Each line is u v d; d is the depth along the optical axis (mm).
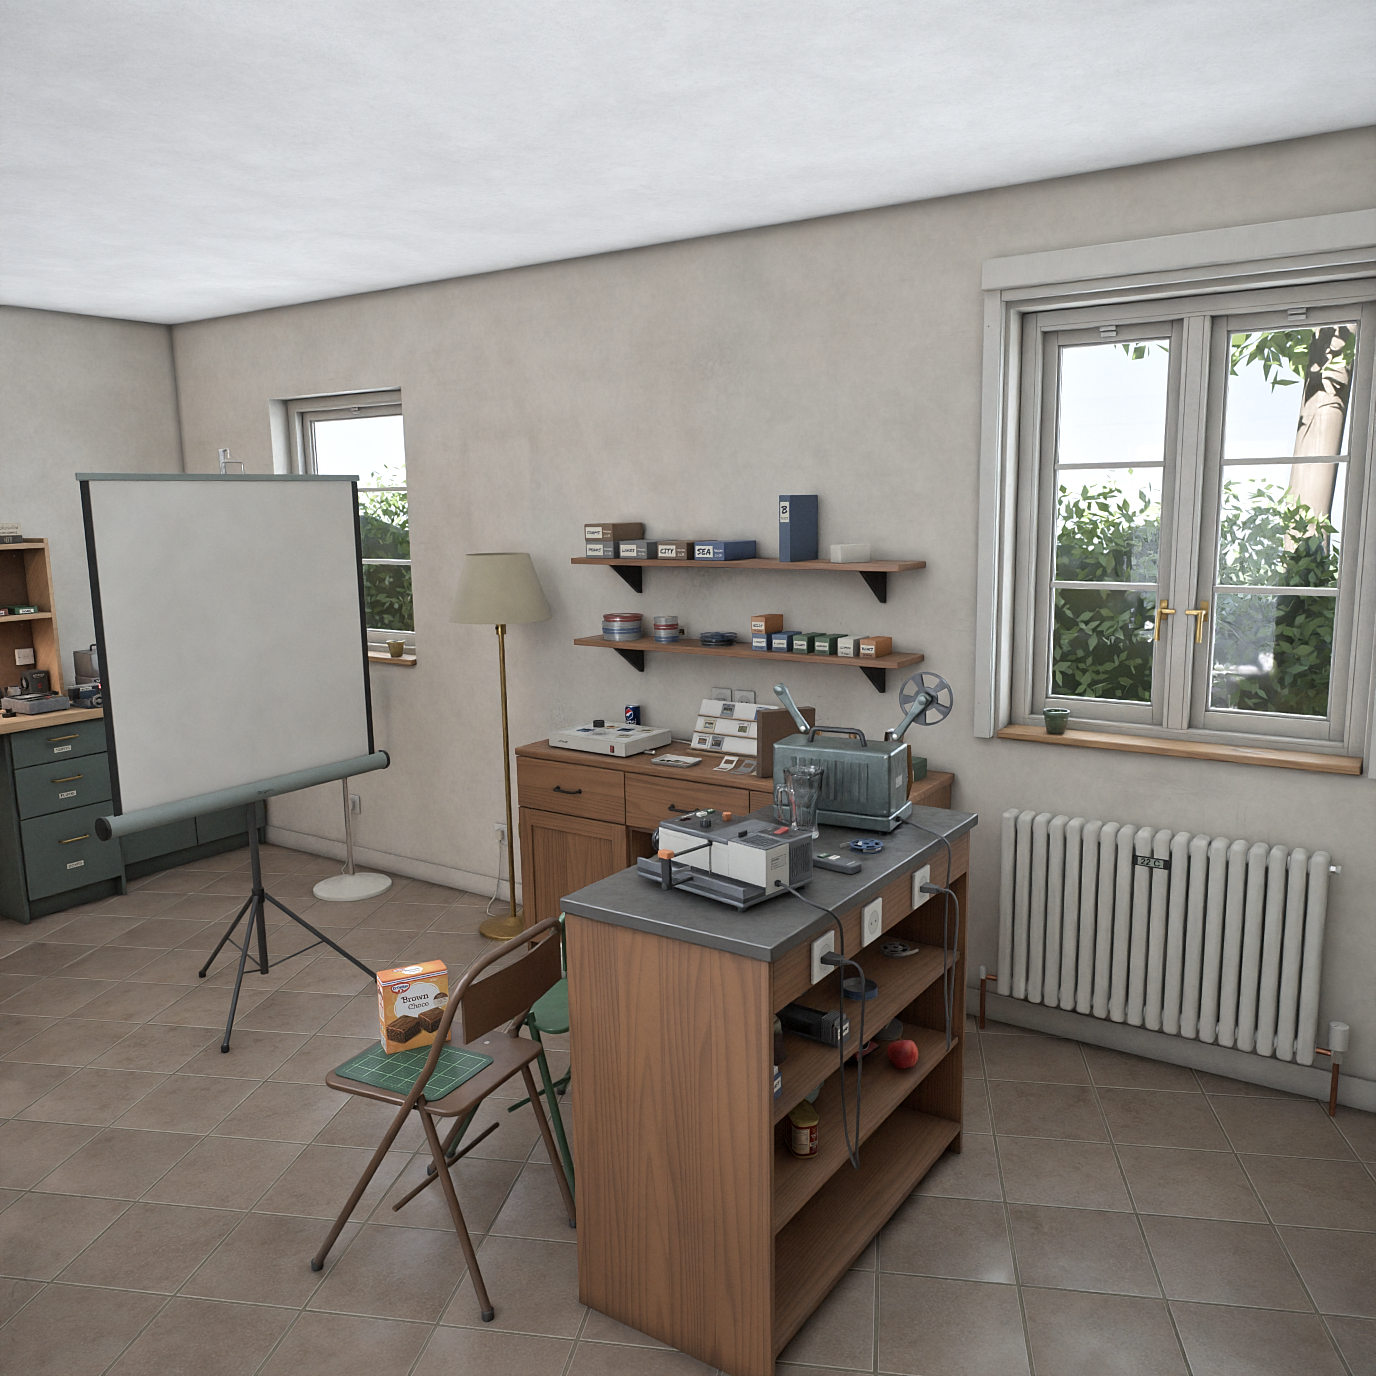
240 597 3777
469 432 4737
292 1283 2576
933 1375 2277
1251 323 3220
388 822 5384
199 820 5576
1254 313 3212
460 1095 2482
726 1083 2182
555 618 4625
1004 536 3555
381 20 2155
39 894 4836
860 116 2749
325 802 5626
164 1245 2716
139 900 5092
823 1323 2424
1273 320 3188
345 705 4166
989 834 3726
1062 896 3516
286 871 5459
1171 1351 2329
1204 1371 2275
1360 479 3128
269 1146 3126
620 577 4411
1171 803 3393
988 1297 2494
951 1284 2537
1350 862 3151
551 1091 2815
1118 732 3547
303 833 5762
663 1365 2314
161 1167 3036
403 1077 2559
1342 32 2288
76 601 5480
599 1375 2291
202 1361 2346
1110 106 2707
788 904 2275
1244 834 3293
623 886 2397
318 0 2065
